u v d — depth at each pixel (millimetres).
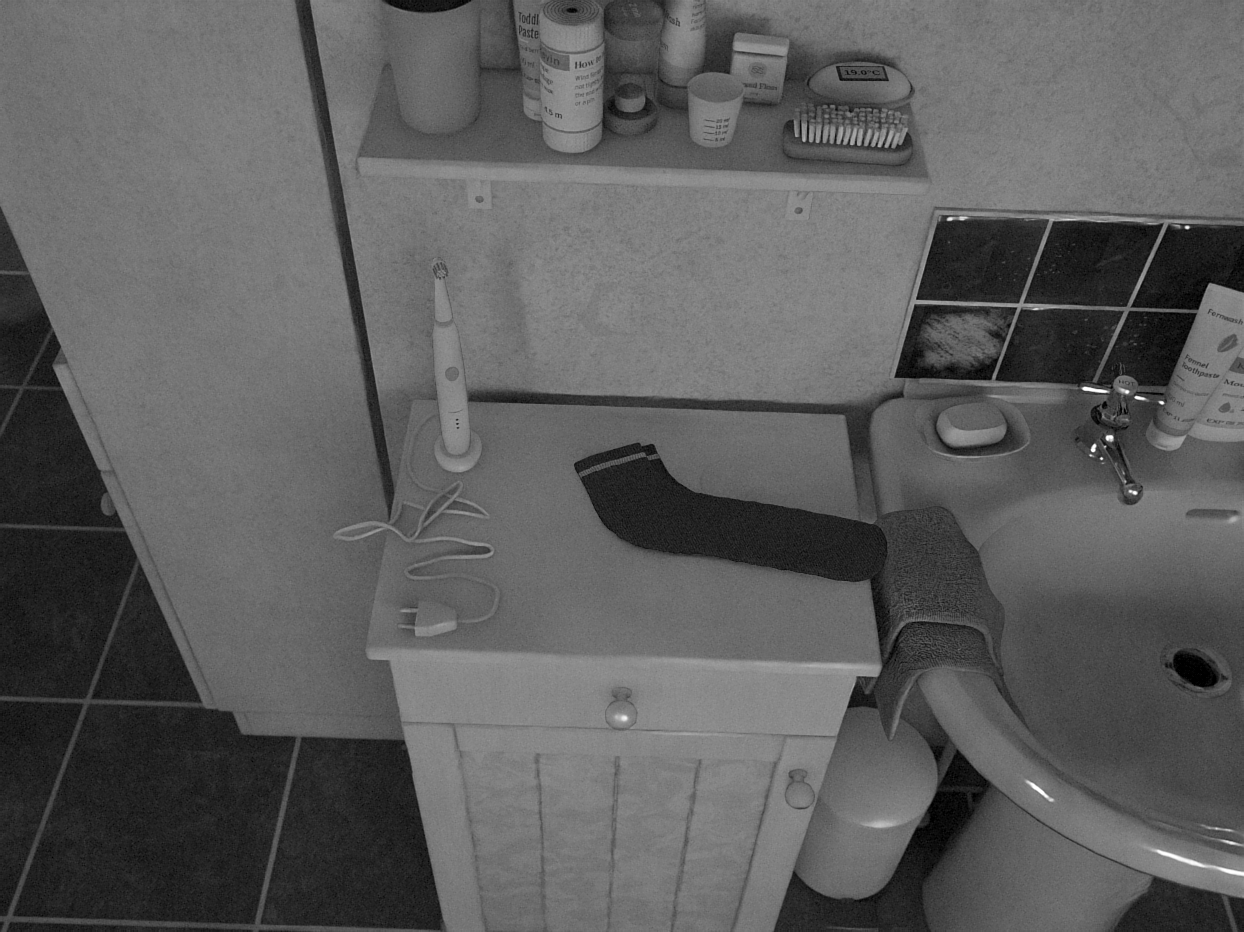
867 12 915
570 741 1144
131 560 2053
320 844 1725
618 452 1158
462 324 1161
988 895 1503
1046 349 1157
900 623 1024
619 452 1158
